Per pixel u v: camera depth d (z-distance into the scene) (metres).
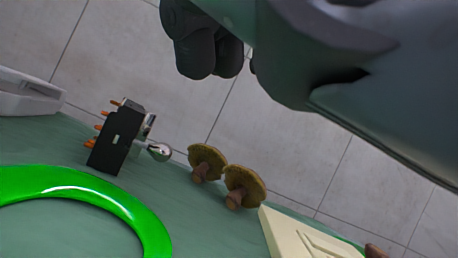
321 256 0.112
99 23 0.364
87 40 0.362
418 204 0.529
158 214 0.171
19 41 0.346
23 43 0.347
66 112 0.366
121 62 0.376
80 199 0.136
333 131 0.465
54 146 0.195
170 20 0.083
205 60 0.089
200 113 0.409
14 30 0.344
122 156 0.195
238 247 0.177
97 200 0.141
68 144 0.214
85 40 0.362
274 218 0.145
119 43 0.373
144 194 0.192
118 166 0.195
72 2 0.353
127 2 0.369
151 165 0.272
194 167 0.303
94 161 0.188
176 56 0.090
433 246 0.545
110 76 0.375
